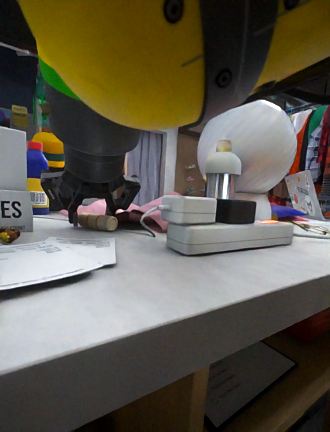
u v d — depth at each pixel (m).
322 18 0.063
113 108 0.071
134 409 0.285
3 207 0.286
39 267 0.159
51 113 0.203
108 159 0.246
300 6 0.058
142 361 0.103
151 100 0.067
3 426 0.076
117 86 0.062
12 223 0.295
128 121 0.079
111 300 0.126
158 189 4.850
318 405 0.429
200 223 0.236
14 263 0.165
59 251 0.200
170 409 0.208
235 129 0.380
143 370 0.105
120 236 0.318
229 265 0.209
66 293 0.132
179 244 0.239
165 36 0.053
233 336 0.138
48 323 0.101
